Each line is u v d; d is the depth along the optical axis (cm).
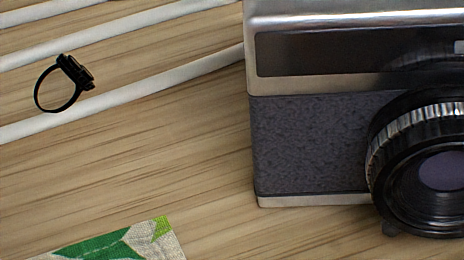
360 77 38.8
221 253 42.0
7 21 49.4
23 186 44.2
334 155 41.3
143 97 46.9
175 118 46.1
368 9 37.3
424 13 37.2
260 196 42.6
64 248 42.2
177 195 43.7
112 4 50.4
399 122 38.4
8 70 48.0
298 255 41.8
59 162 44.9
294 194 42.5
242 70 47.7
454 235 40.5
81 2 50.0
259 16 37.4
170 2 50.4
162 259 41.8
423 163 40.3
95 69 48.0
